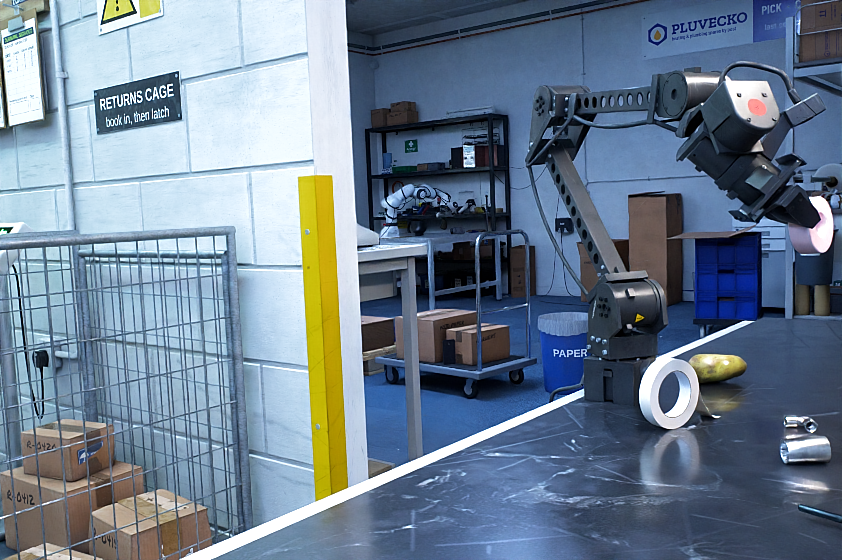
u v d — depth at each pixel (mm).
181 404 2095
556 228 8475
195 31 1905
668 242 7383
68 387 2466
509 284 8951
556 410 1206
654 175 7844
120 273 2134
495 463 973
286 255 1782
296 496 1842
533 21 8506
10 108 2439
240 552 748
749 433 1051
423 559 717
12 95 2423
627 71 7911
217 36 1857
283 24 1716
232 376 1867
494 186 8628
